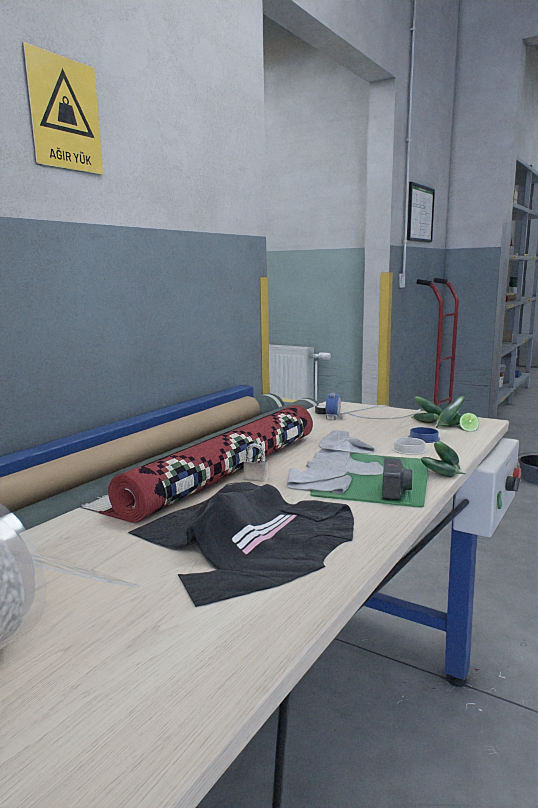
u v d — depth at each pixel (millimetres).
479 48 3846
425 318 3978
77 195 1479
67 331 1495
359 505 1072
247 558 875
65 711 585
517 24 3711
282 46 3617
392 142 3177
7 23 1286
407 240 3521
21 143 1338
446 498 1142
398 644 1948
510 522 2857
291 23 2405
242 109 2017
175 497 1054
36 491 1137
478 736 1571
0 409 1360
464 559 1660
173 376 1856
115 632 708
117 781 505
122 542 942
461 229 4114
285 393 3931
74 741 548
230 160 1989
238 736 559
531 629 2022
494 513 1376
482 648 1924
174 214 1784
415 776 1452
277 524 984
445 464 1204
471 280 4144
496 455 1454
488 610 2134
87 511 1066
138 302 1694
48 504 1106
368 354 3489
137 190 1647
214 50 1864
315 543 915
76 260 1496
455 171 4063
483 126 3918
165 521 1010
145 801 485
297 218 3786
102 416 1623
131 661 656
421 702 1691
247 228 2114
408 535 957
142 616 740
